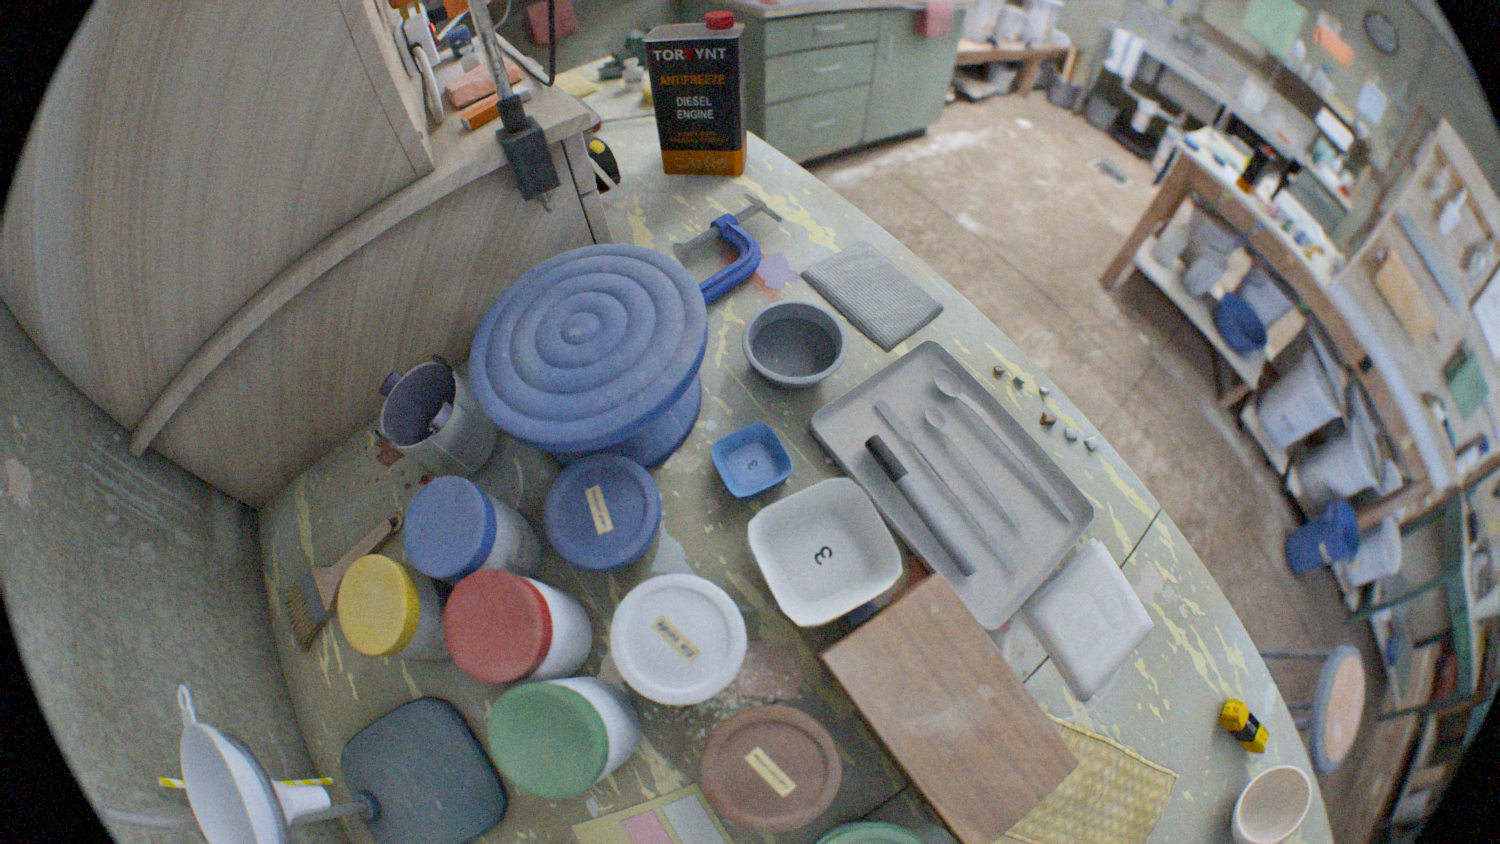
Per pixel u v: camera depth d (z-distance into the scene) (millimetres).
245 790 66
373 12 173
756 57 1452
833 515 338
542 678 247
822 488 328
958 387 404
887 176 2085
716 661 262
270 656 249
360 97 193
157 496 178
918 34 1644
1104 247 1910
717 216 528
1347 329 776
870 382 407
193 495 233
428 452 303
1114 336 1623
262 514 330
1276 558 1108
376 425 390
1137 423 1423
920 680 242
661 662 260
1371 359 696
